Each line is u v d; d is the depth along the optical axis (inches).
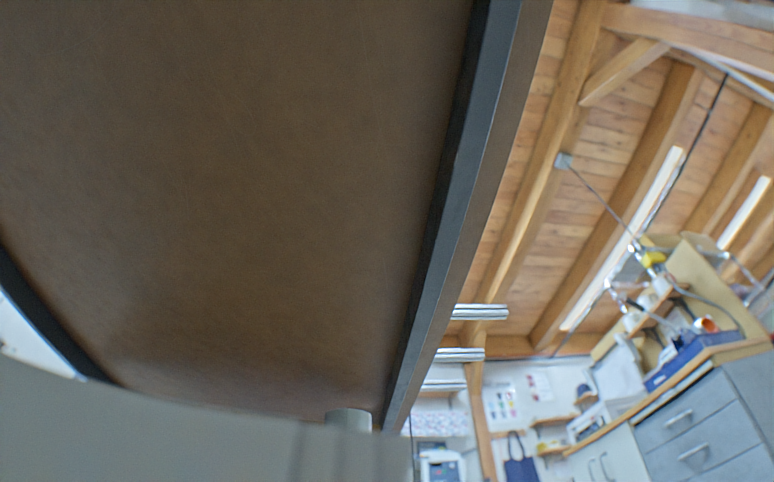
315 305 18.15
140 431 2.87
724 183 92.65
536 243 115.69
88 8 7.97
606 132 88.08
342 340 20.45
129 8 8.30
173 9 8.61
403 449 3.72
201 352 21.78
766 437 19.70
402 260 16.09
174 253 15.49
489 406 124.05
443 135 12.10
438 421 107.61
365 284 17.11
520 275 126.30
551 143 82.20
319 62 10.27
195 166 12.46
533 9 9.16
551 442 108.87
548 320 137.81
